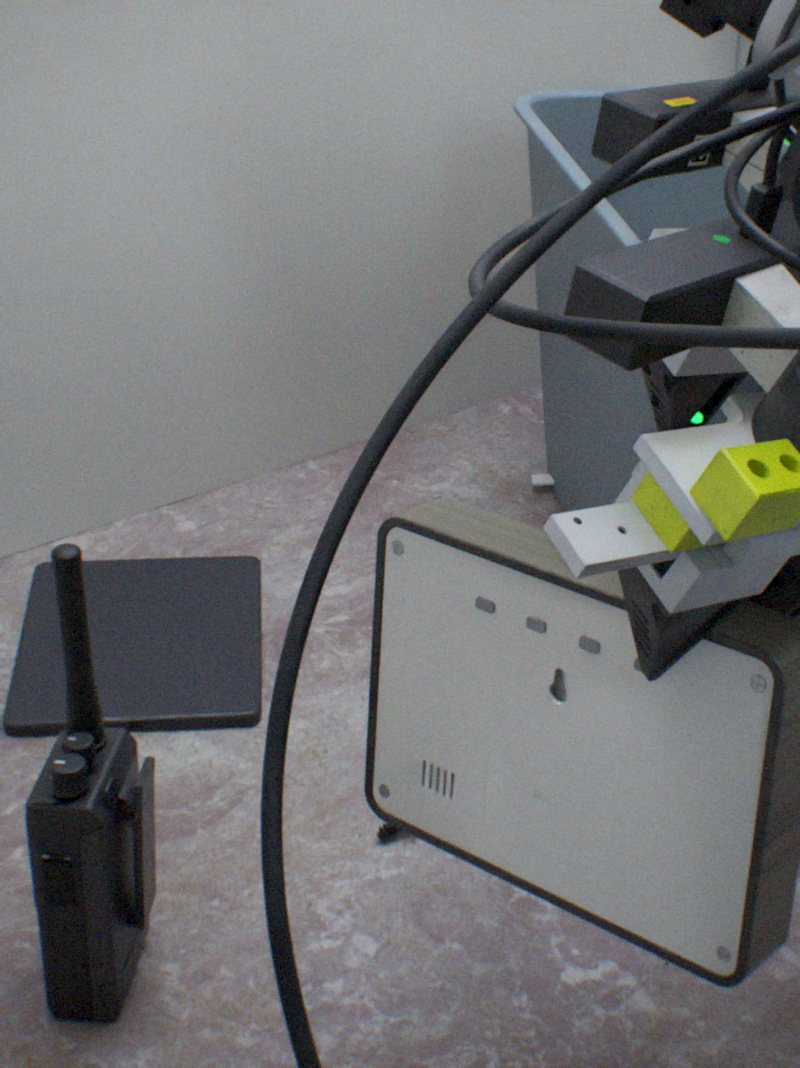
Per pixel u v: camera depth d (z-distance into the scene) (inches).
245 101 42.21
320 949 31.45
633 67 49.95
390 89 44.81
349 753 36.49
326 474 47.15
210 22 40.79
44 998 30.18
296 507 45.52
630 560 20.79
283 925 13.22
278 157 43.43
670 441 21.31
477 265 16.55
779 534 21.63
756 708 23.55
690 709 24.23
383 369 48.31
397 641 27.44
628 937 25.78
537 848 26.57
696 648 23.94
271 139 43.10
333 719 37.51
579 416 42.17
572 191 39.24
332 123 44.07
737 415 22.48
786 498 20.32
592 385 40.34
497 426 50.03
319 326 46.31
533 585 25.49
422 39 44.85
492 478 47.28
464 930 32.01
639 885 25.48
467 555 26.15
